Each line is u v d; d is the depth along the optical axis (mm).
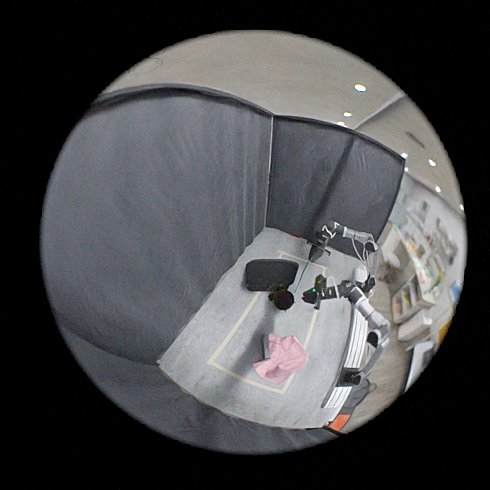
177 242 452
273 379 402
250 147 641
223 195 603
